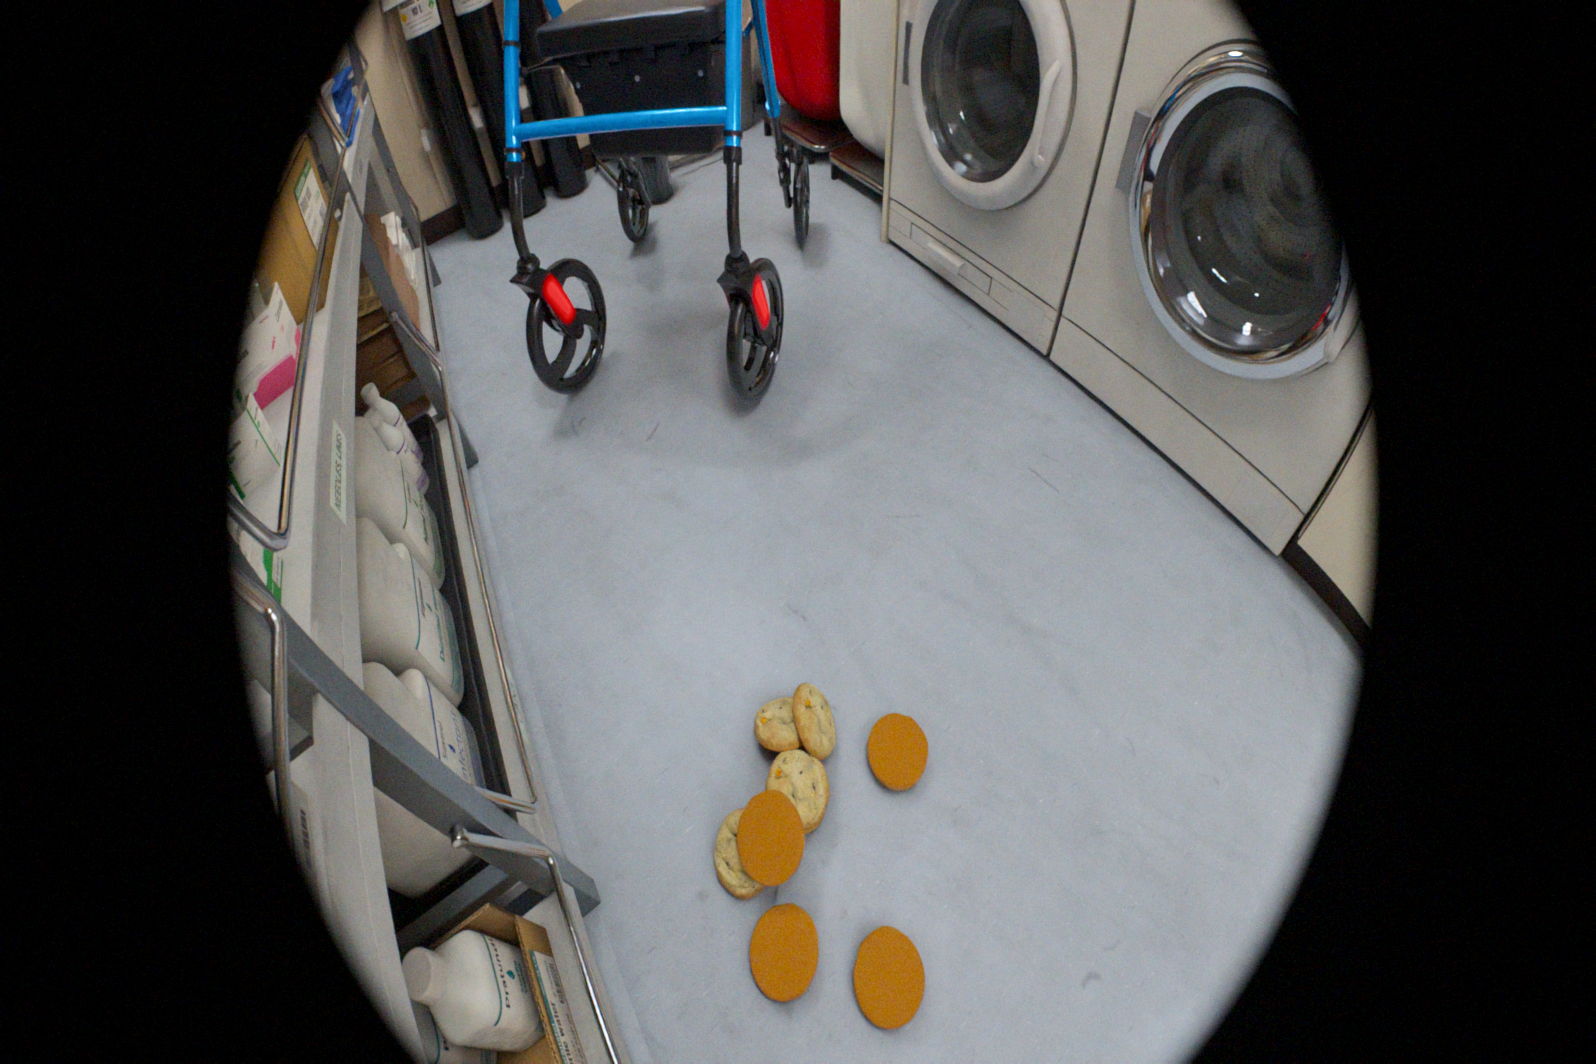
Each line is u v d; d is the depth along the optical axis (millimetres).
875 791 746
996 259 1249
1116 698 795
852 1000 609
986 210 1219
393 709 483
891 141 1396
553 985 501
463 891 503
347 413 486
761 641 883
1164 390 996
